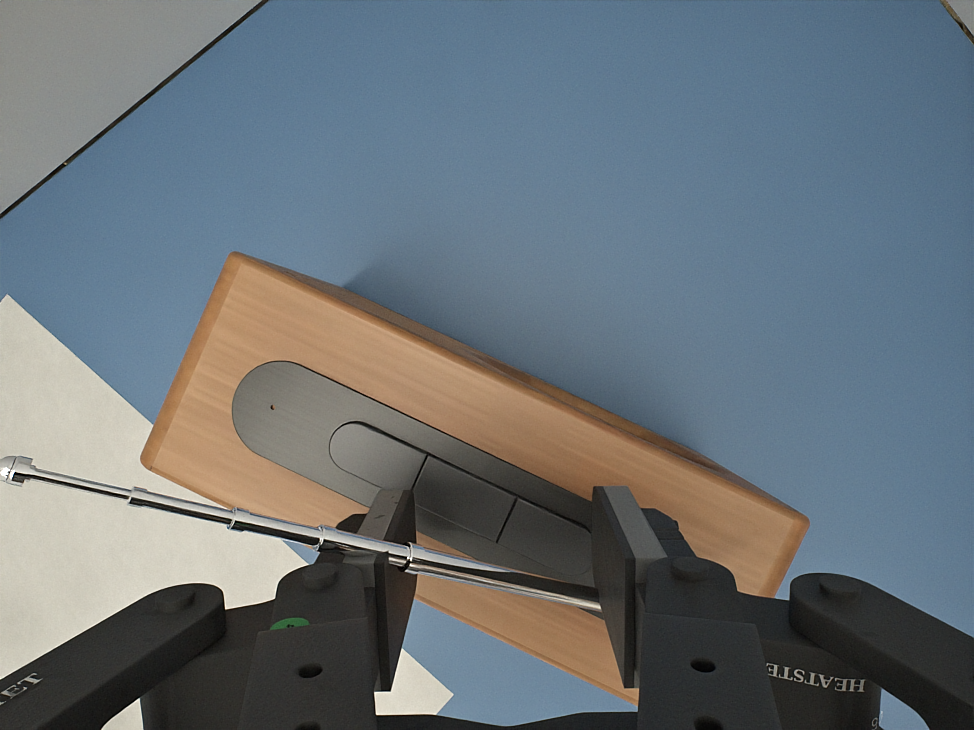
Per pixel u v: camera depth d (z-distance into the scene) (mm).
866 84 249
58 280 268
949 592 252
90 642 83
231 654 89
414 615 263
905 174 249
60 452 270
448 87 257
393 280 260
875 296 250
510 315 258
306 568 98
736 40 251
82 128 257
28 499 271
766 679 64
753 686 63
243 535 266
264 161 262
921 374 250
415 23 257
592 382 257
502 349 259
